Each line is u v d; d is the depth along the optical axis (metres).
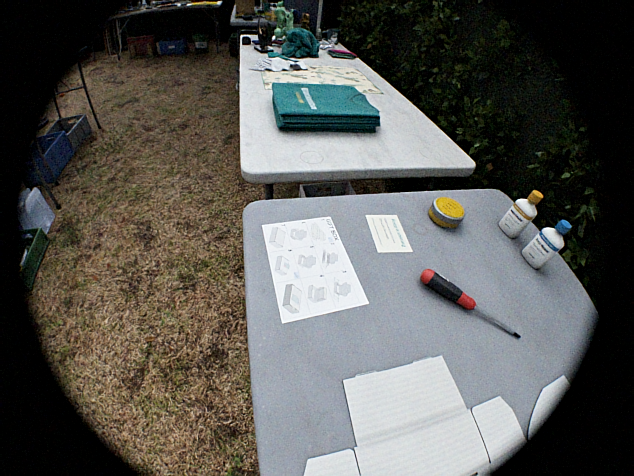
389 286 0.458
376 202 0.611
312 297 0.427
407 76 1.473
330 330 0.394
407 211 0.601
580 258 0.630
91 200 1.515
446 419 0.318
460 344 0.396
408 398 0.335
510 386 0.353
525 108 0.851
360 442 0.295
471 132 1.004
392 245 0.523
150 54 3.702
